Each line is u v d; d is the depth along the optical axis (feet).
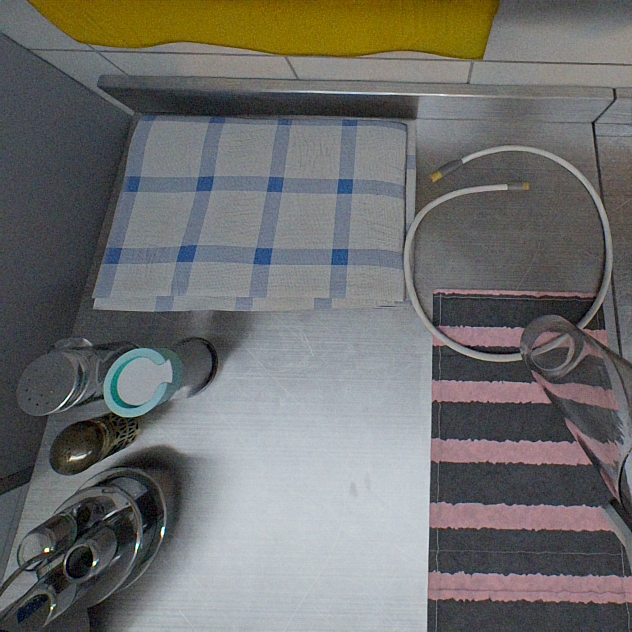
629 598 1.125
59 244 1.420
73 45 1.272
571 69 1.337
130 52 1.302
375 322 1.356
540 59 1.286
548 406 1.275
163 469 1.218
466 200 1.494
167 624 1.104
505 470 1.219
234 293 1.293
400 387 1.295
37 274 1.342
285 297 1.291
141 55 1.317
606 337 1.341
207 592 1.127
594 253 1.437
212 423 1.258
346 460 1.230
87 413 1.263
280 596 1.126
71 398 1.035
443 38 0.838
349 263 1.326
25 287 1.303
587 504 1.194
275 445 1.241
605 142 1.574
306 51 0.867
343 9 0.748
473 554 1.153
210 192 1.405
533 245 1.444
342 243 1.350
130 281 1.302
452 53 0.887
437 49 0.880
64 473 1.046
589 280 1.407
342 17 0.768
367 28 0.805
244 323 1.351
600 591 1.130
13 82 1.250
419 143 1.565
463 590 1.127
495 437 1.246
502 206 1.488
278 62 1.337
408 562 1.152
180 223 1.369
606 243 1.434
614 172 1.535
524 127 1.591
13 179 1.257
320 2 0.723
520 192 1.506
